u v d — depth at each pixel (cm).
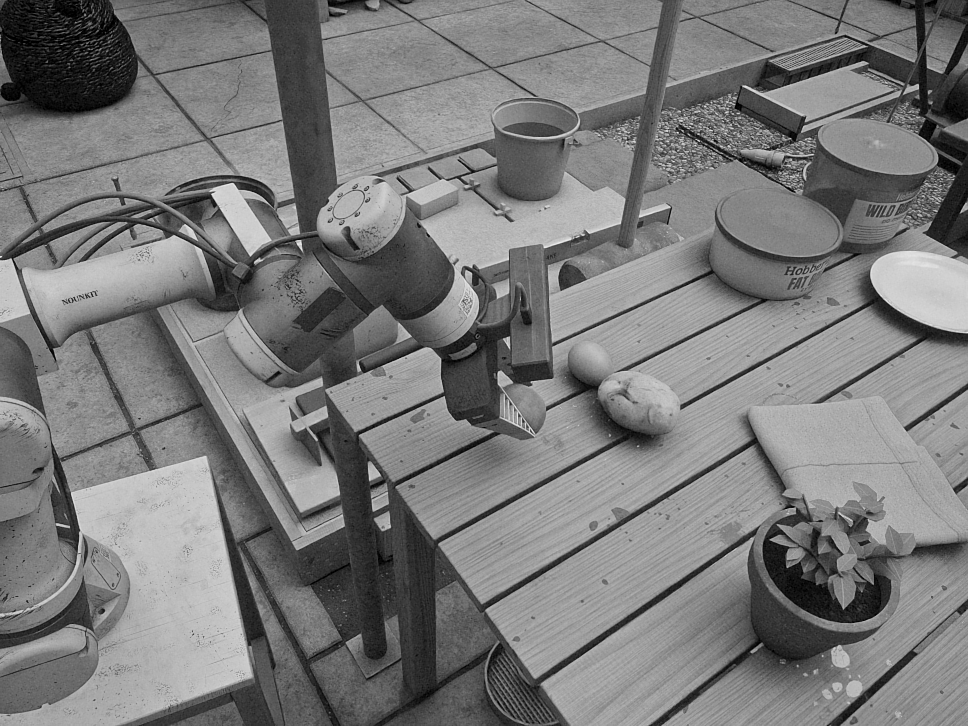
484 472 77.3
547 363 58.5
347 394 84.4
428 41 339.6
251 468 150.8
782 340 93.7
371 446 79.2
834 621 58.1
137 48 322.3
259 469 150.7
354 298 54.7
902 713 61.5
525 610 66.7
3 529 52.8
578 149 253.5
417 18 358.1
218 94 294.8
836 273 104.0
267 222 61.2
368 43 335.3
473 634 141.1
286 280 55.0
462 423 82.0
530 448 79.8
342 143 270.8
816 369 90.2
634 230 175.2
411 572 104.0
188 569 85.8
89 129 271.1
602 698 61.4
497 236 201.3
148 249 59.0
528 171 217.6
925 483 76.1
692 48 345.0
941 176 259.0
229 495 161.4
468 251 196.0
